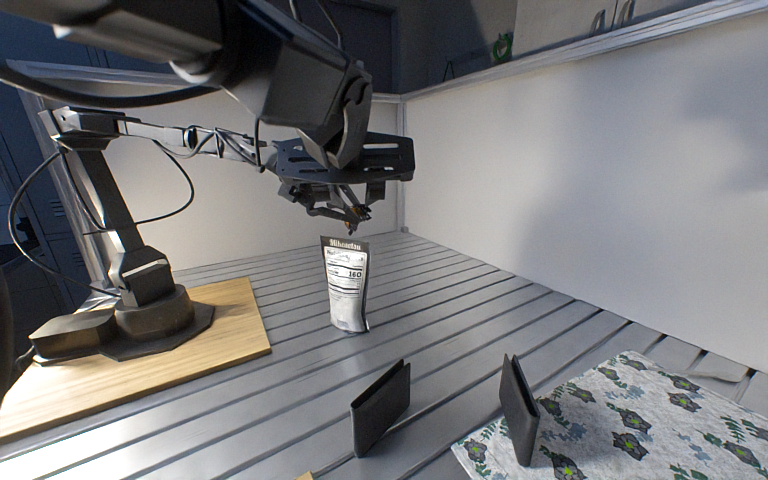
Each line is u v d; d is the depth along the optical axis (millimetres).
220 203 1002
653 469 353
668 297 596
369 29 1830
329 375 516
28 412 436
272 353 575
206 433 414
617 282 670
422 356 559
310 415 439
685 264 564
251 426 432
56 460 381
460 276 904
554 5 993
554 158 743
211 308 701
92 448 396
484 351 569
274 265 1021
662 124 557
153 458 381
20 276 1308
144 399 473
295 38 115
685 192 546
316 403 459
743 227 493
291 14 1604
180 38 104
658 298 610
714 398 450
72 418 435
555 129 728
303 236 1189
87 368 524
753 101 461
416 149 1227
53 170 757
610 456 369
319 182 301
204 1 104
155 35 101
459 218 1079
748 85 462
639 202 609
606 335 611
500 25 1498
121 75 778
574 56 639
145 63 993
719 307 535
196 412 448
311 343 603
